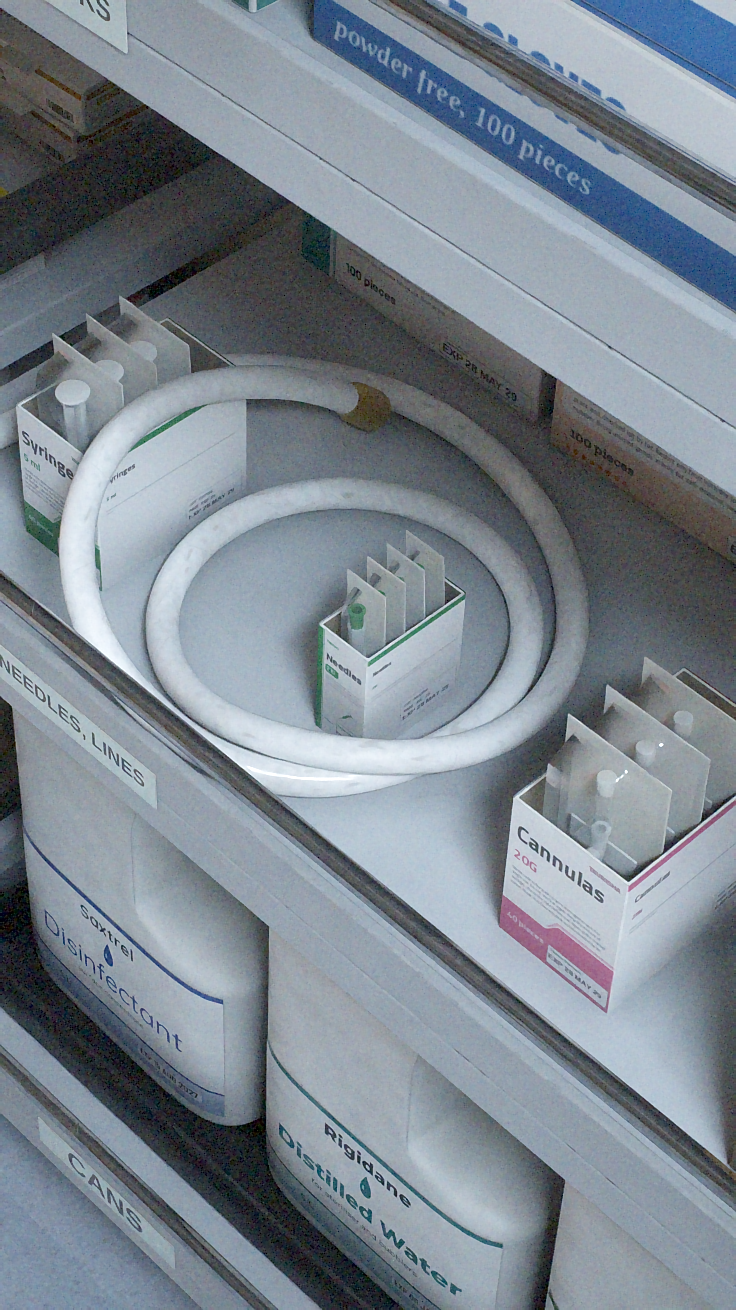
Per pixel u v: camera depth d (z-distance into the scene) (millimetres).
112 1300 1530
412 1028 1070
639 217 782
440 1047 1061
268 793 1016
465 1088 1063
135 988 1429
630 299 742
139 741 1120
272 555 1236
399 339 1343
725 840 1054
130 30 855
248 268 1377
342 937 1074
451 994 1034
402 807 1136
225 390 1177
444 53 812
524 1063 1016
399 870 1113
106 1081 1451
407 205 795
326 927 1080
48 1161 1591
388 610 1123
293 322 1349
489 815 1135
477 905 1102
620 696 1028
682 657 1200
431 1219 1304
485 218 771
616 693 1029
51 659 1147
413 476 1275
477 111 814
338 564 1234
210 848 1122
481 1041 1032
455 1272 1319
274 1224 1380
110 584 1218
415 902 1102
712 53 730
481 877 1112
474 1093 1059
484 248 779
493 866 1116
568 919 1051
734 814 1046
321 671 1139
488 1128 1298
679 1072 1049
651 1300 1178
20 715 1373
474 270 788
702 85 735
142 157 1300
